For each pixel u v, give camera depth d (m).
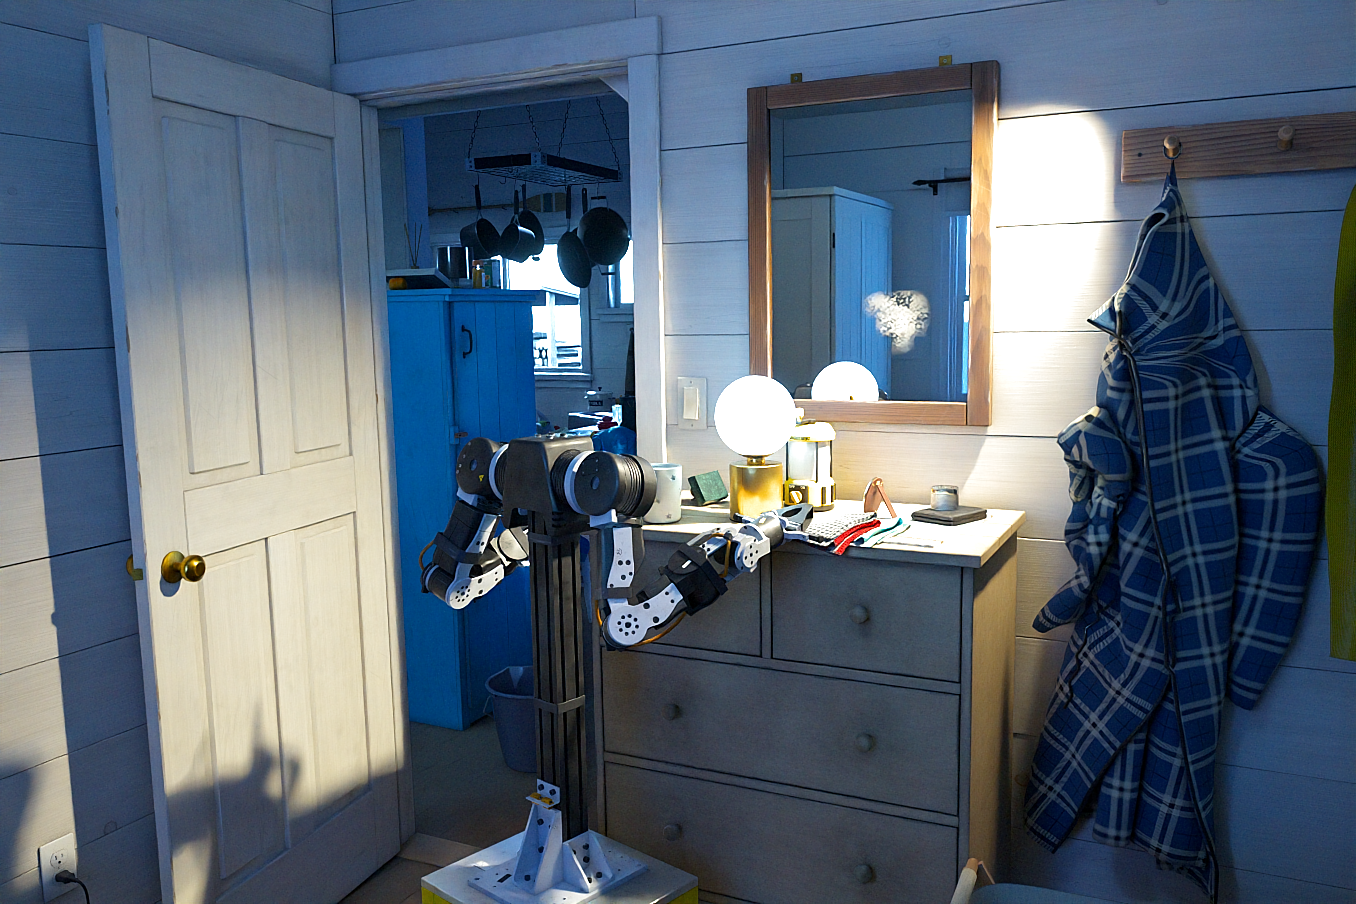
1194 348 1.896
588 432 6.461
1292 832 2.013
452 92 2.665
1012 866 2.252
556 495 1.771
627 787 2.140
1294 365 1.917
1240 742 2.031
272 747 2.507
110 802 2.289
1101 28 1.985
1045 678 2.174
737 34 2.290
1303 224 1.885
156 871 2.397
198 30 2.401
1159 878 2.127
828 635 1.914
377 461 2.850
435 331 3.720
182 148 2.195
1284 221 1.897
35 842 2.147
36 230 2.096
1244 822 2.047
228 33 2.472
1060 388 2.093
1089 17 1.991
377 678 2.874
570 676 1.869
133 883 2.347
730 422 2.019
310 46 2.689
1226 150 1.904
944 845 1.868
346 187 2.697
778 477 2.059
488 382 3.904
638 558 1.691
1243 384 1.890
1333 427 1.847
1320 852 1.996
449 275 4.072
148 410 2.123
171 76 2.158
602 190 8.794
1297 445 1.880
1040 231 2.075
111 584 2.269
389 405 2.948
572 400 9.168
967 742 1.828
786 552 1.929
